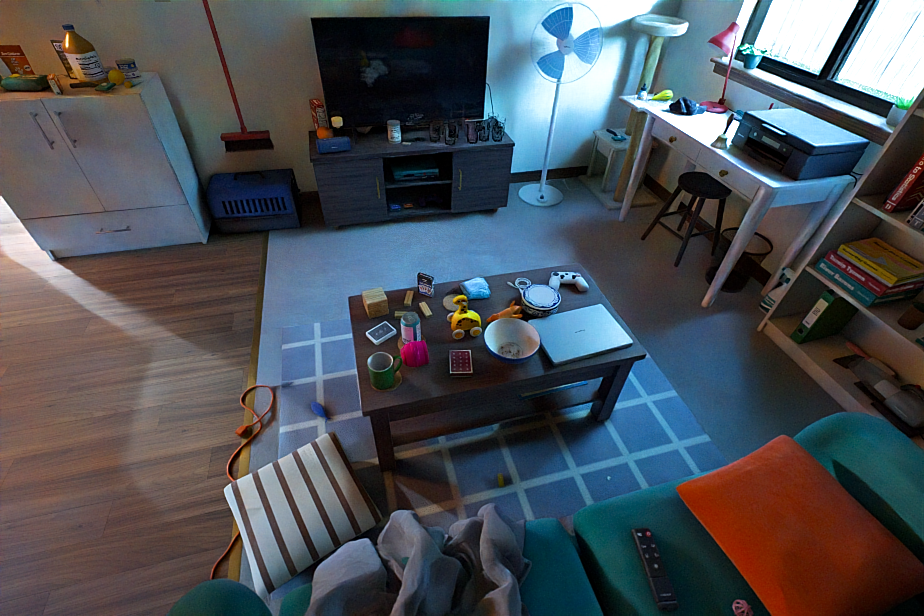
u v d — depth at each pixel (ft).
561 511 5.166
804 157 6.135
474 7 8.414
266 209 9.747
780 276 7.522
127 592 4.433
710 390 6.575
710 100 9.023
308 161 9.498
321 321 7.330
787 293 6.969
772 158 6.607
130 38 7.379
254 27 7.723
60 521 4.899
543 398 5.774
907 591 3.188
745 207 8.618
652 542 3.571
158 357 6.645
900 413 5.800
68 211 7.676
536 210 10.230
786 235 7.891
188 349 6.782
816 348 6.893
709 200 9.451
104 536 4.804
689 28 9.253
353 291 7.912
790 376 6.832
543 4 8.696
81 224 7.875
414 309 5.538
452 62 8.384
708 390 6.573
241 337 7.003
